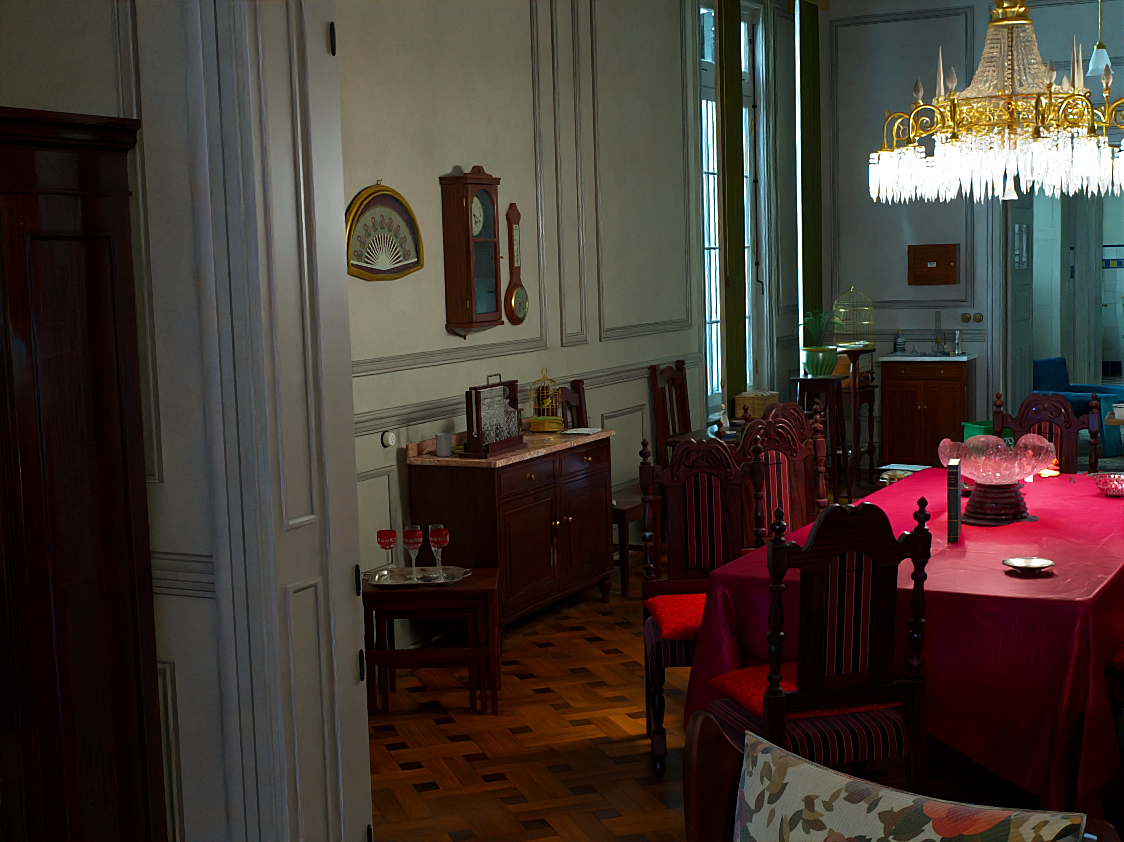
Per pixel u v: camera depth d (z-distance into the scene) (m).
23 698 3.106
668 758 5.251
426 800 4.914
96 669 3.241
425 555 6.749
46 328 3.094
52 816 3.138
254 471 3.268
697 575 5.390
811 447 5.963
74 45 3.381
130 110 3.320
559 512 7.092
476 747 5.434
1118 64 10.879
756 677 4.234
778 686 3.947
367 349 6.518
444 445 6.691
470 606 5.813
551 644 6.851
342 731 3.497
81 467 3.189
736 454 5.913
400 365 6.733
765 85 10.846
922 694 4.042
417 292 6.860
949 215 11.542
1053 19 11.056
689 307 9.695
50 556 3.108
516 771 5.166
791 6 11.113
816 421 5.983
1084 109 5.250
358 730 3.576
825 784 2.163
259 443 3.263
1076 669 4.025
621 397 8.830
